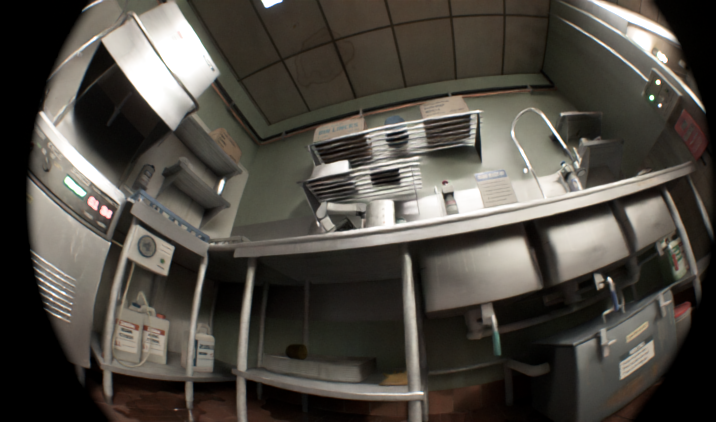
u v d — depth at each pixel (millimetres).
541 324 954
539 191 1391
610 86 1084
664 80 463
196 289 881
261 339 1220
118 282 475
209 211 1649
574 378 364
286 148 2417
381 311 1278
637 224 520
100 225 430
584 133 1446
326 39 1957
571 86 1643
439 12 1705
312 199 1650
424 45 2027
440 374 985
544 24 1576
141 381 527
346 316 1309
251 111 2496
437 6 1653
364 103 2494
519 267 643
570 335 557
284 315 1399
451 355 1030
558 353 493
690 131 363
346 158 1911
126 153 910
